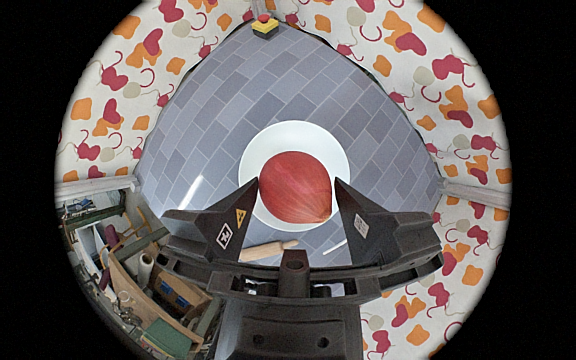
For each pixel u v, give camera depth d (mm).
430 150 349
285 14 282
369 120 362
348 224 94
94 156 183
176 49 239
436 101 207
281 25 323
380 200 391
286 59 346
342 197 103
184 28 188
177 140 388
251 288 62
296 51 341
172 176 403
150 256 662
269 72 355
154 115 358
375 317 298
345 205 99
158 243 1249
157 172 404
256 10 264
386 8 98
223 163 392
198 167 396
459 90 116
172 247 58
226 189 401
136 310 391
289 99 365
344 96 357
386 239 52
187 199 410
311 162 111
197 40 261
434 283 214
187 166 397
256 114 373
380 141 369
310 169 106
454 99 145
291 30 327
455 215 277
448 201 335
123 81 161
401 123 357
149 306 344
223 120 377
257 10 263
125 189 1189
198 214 56
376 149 372
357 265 56
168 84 317
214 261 63
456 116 169
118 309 298
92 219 626
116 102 183
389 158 374
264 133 295
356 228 82
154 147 393
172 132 385
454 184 302
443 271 207
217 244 70
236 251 92
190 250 58
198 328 446
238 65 352
